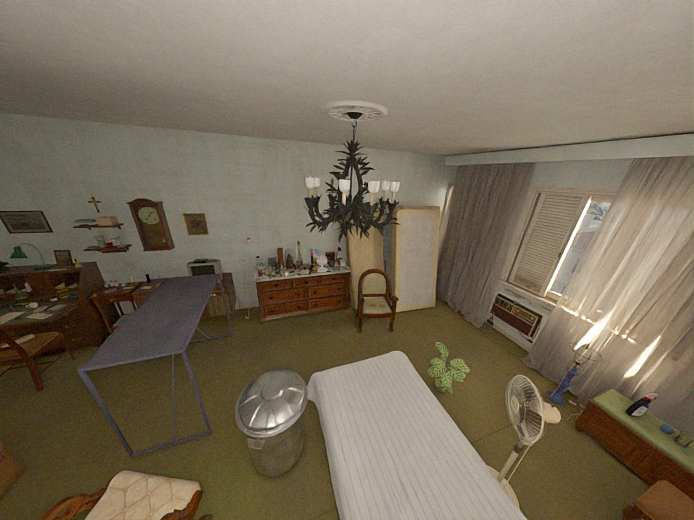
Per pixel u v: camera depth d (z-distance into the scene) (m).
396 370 2.096
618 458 1.893
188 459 1.810
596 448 2.020
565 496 1.698
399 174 3.848
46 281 2.622
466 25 0.653
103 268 2.939
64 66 1.059
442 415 1.703
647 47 0.714
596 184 2.349
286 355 2.889
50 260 2.725
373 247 3.894
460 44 0.744
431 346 3.164
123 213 2.787
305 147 3.191
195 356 2.808
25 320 2.226
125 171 2.641
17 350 2.138
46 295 2.657
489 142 2.528
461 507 1.232
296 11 0.628
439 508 1.225
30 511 1.503
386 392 1.873
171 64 0.987
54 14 0.690
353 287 3.808
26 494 1.579
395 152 3.671
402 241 3.672
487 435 2.083
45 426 1.990
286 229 3.556
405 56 0.833
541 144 2.500
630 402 1.982
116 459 1.789
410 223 3.666
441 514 1.203
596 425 2.011
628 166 2.130
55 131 2.335
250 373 2.608
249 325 3.420
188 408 2.195
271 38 0.761
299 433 1.703
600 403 1.969
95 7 0.650
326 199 3.587
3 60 1.026
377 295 3.612
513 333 3.334
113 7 0.647
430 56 0.825
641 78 0.914
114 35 0.786
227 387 2.426
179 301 2.182
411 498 1.258
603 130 1.767
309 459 1.847
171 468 1.751
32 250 2.635
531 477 1.799
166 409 2.177
